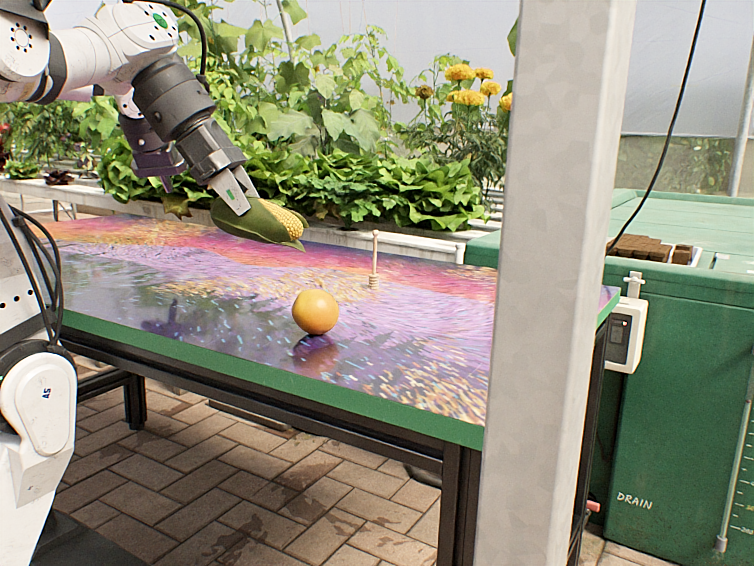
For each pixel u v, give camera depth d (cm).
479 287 120.3
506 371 36.5
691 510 146.1
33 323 91.7
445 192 191.7
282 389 78.0
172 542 152.8
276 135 227.5
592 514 165.1
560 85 31.9
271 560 147.6
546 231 33.7
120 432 204.8
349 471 186.5
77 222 177.3
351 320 97.5
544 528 37.2
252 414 213.9
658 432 146.6
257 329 91.9
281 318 97.4
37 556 118.0
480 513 39.3
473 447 65.5
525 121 33.1
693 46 124.6
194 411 221.4
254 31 290.1
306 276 124.3
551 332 34.6
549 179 33.1
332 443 202.2
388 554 150.9
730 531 142.5
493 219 242.0
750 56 321.2
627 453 151.3
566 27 31.2
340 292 113.4
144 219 186.4
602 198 33.7
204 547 151.3
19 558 96.4
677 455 145.3
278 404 81.6
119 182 224.8
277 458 192.4
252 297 108.3
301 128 230.9
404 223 195.9
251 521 161.6
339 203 182.8
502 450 37.6
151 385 241.2
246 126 292.4
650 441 147.9
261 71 354.8
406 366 79.7
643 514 152.1
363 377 75.8
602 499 162.9
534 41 32.1
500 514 38.5
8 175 294.9
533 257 34.3
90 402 225.4
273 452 195.6
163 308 100.4
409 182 191.9
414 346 87.0
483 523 39.3
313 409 77.3
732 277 132.9
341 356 82.4
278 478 181.6
